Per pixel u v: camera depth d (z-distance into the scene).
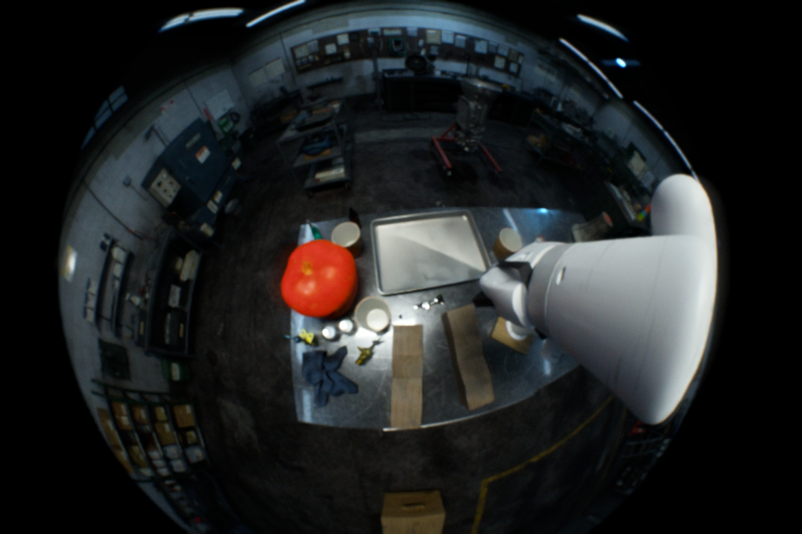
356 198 1.979
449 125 2.677
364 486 0.827
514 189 1.953
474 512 0.493
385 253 0.718
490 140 2.468
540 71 1.571
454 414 0.474
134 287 0.651
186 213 1.449
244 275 1.714
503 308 0.150
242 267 1.758
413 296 0.648
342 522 0.516
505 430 0.965
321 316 0.498
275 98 2.658
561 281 0.073
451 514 0.540
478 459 0.876
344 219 0.798
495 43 1.332
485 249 0.661
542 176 2.093
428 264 0.689
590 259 0.053
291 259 0.523
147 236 0.820
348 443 1.049
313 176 1.978
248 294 1.621
